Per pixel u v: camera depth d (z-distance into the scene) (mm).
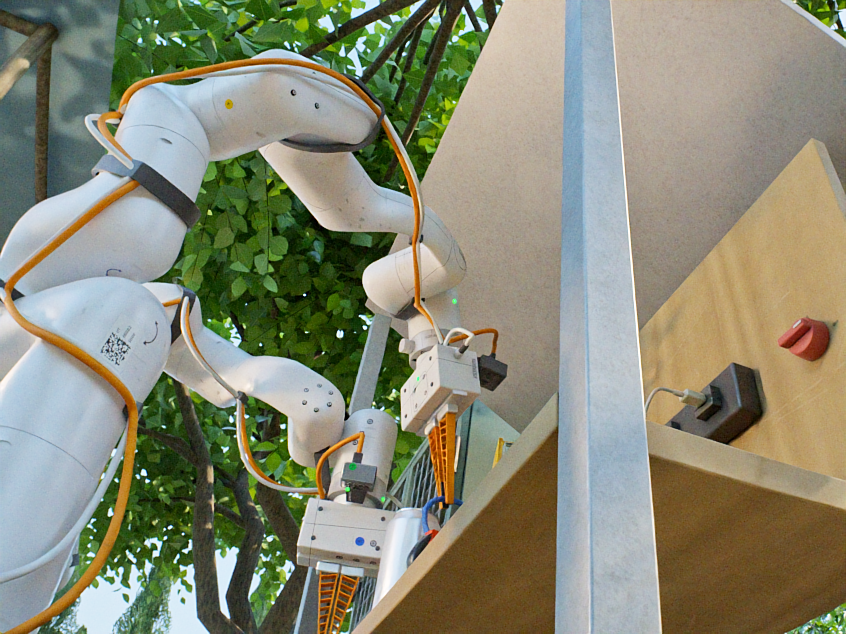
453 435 931
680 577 548
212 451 6399
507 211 1315
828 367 694
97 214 585
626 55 1078
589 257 472
